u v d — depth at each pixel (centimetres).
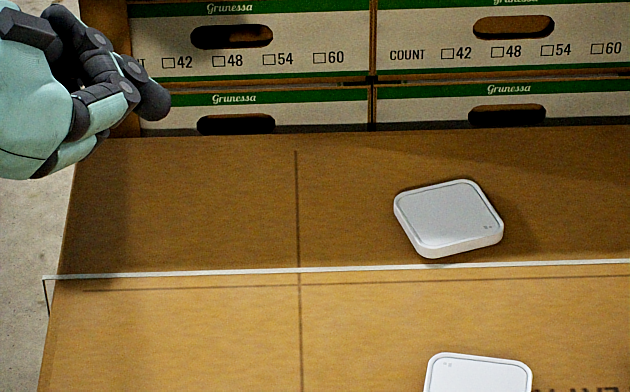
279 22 151.5
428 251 135.0
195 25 151.3
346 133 151.6
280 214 141.2
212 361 125.6
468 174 145.8
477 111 169.8
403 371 124.4
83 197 143.7
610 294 131.7
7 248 260.1
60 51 85.3
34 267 256.0
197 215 141.3
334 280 133.6
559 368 124.5
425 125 160.8
